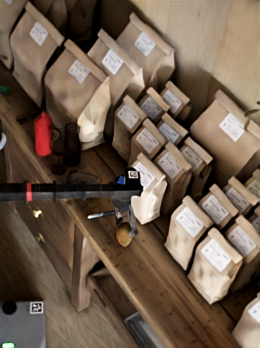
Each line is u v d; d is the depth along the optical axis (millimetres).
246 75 2224
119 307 2528
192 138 2362
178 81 2641
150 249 2195
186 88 2606
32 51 2582
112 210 2308
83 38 3087
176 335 1956
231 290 2109
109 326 2783
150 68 2540
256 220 2061
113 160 2506
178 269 2146
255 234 1964
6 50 2809
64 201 2326
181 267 2154
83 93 2353
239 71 2251
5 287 2864
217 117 2302
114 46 2466
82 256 2430
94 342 2715
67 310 2816
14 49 2663
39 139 2402
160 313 2007
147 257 2168
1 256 2988
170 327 1974
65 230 2502
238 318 2030
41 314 2611
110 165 2482
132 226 2132
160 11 2560
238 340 1952
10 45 2773
